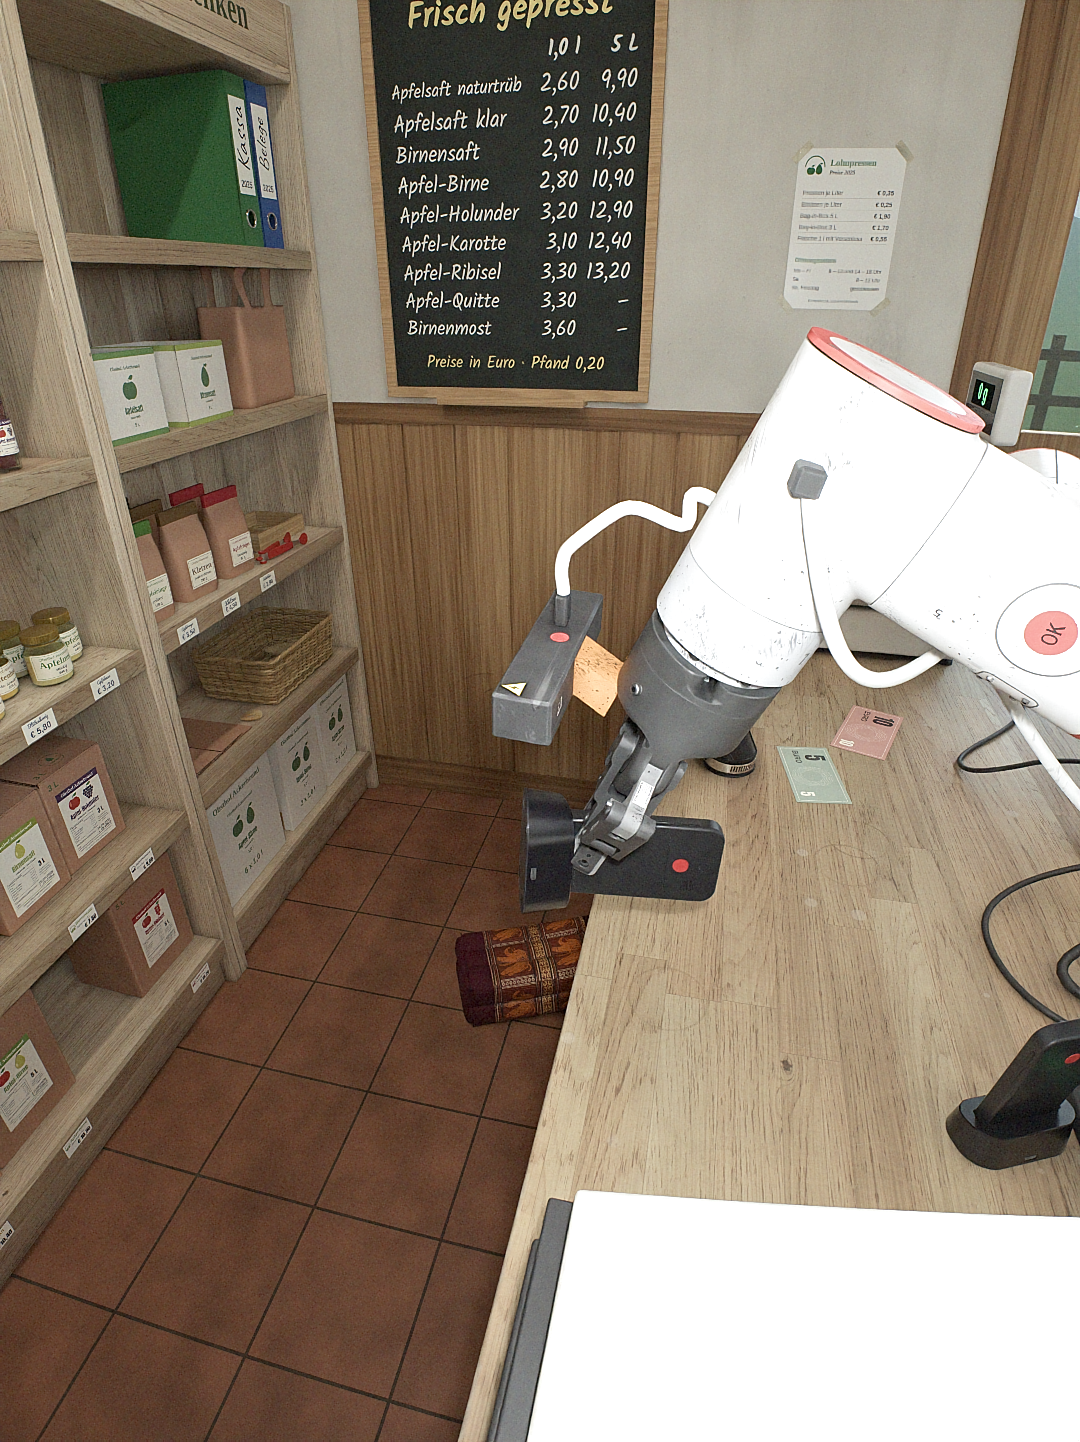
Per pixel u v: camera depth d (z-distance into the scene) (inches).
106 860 55.47
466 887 81.90
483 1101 59.95
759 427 12.51
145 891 60.89
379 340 73.10
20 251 40.41
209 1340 45.20
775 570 12.55
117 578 51.42
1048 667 11.29
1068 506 11.04
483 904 79.62
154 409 54.43
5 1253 47.45
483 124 62.39
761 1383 10.63
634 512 15.21
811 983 24.78
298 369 74.59
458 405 74.21
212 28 52.57
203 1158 55.56
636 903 28.15
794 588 12.63
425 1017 67.08
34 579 53.09
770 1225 12.57
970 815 32.69
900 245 60.28
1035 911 27.50
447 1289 48.05
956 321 61.89
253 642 85.53
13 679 47.41
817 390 11.30
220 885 66.36
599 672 15.89
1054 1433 9.25
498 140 62.73
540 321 68.89
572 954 66.93
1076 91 54.63
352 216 68.29
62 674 49.08
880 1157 19.60
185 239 62.46
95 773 55.14
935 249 59.85
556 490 76.31
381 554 83.95
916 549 11.42
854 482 11.45
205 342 59.00
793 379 11.78
